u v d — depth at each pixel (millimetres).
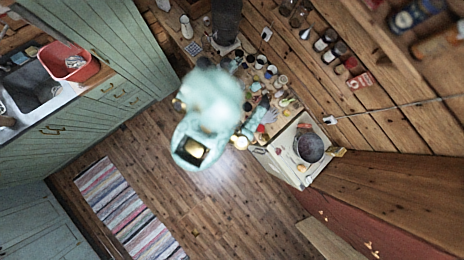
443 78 475
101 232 1520
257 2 909
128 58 956
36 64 907
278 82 1112
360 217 694
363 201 698
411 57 441
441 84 487
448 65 447
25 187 1257
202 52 1162
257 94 1172
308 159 1029
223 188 1783
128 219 1576
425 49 406
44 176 1349
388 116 710
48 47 797
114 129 1657
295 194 1655
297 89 1163
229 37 1005
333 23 647
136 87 1256
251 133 584
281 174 1241
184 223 1658
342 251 1272
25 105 879
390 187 661
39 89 997
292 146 1094
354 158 981
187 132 516
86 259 1289
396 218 550
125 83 1123
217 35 1000
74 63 902
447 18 394
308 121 1146
